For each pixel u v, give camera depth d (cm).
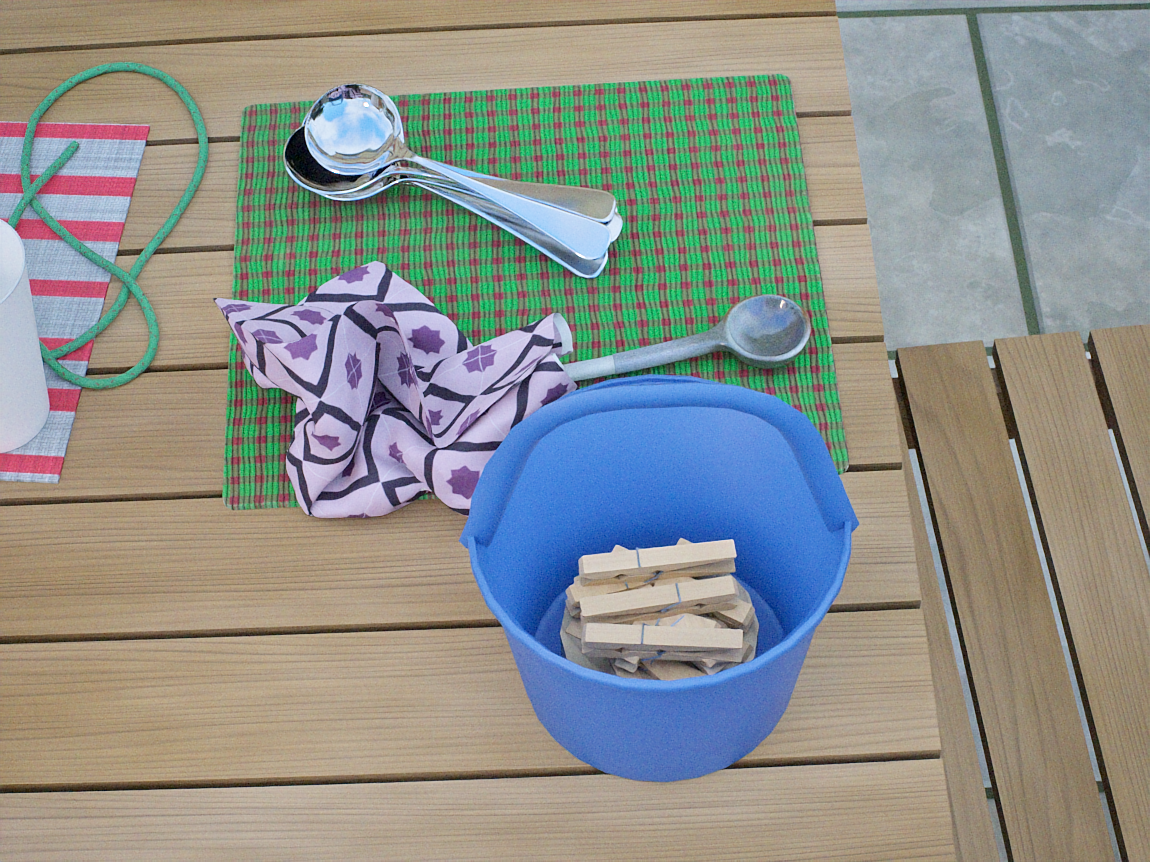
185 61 142.1
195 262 132.2
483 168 135.5
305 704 114.7
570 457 112.6
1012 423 160.7
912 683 114.6
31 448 124.3
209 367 128.1
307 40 142.9
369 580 119.0
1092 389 161.0
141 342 128.8
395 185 134.1
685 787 111.4
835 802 110.7
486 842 109.9
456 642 116.7
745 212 133.0
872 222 231.1
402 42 142.6
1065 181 233.8
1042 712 145.7
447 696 114.8
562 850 109.6
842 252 131.5
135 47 143.0
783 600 115.4
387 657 116.2
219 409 125.8
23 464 123.7
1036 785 142.6
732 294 129.4
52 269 131.9
